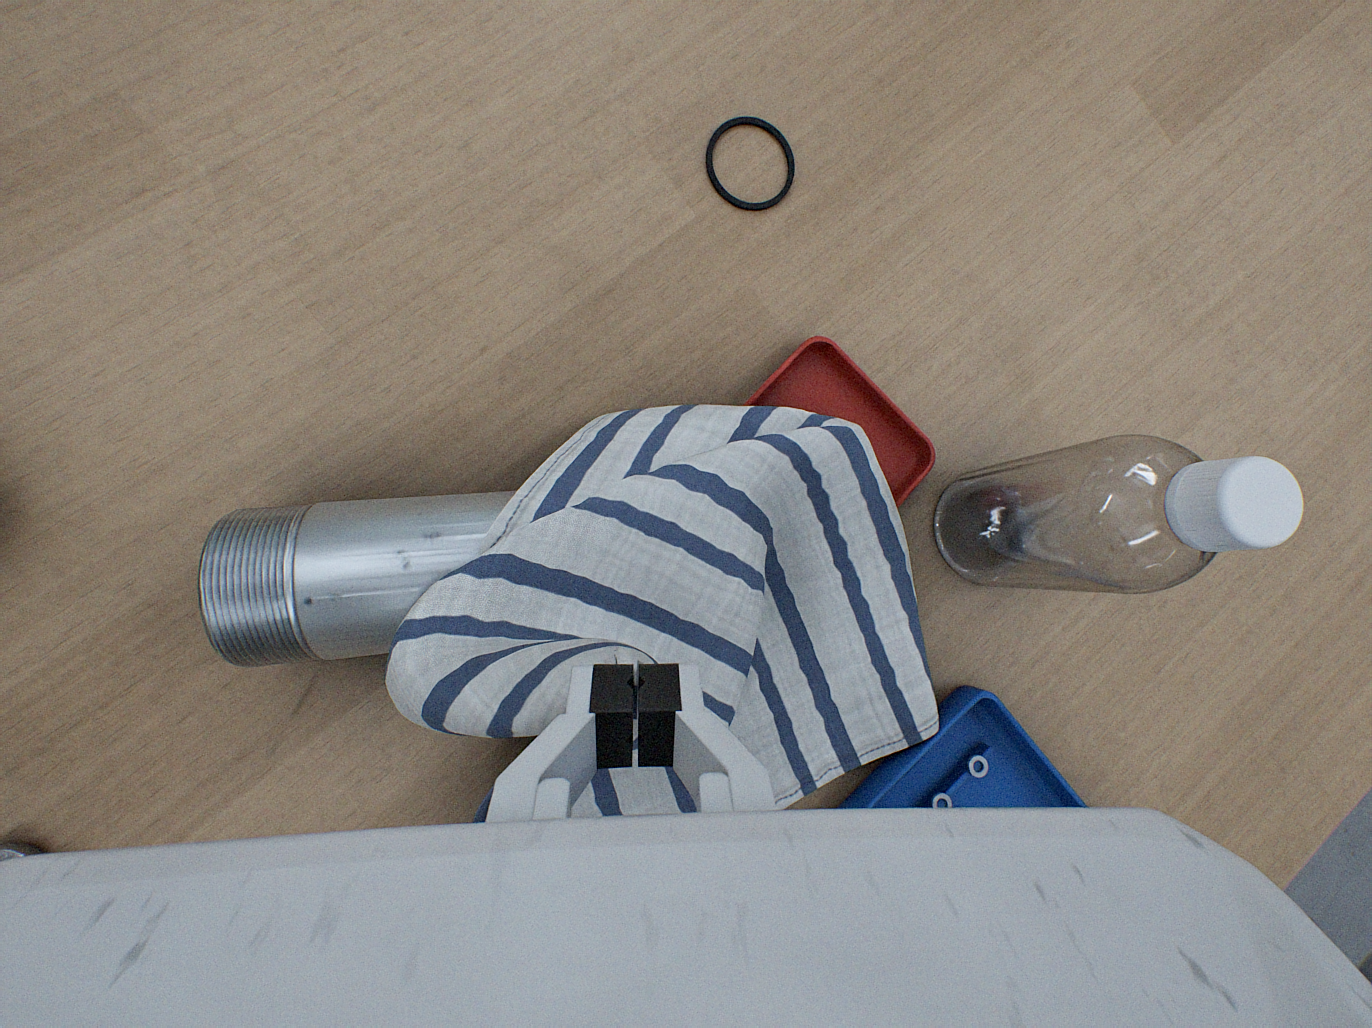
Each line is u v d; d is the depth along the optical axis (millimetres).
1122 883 103
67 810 258
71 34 277
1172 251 373
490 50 309
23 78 273
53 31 276
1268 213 387
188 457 273
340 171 292
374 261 292
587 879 98
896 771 304
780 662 312
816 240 334
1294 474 378
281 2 293
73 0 278
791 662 313
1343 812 367
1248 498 208
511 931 92
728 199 324
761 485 259
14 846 250
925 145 349
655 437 267
